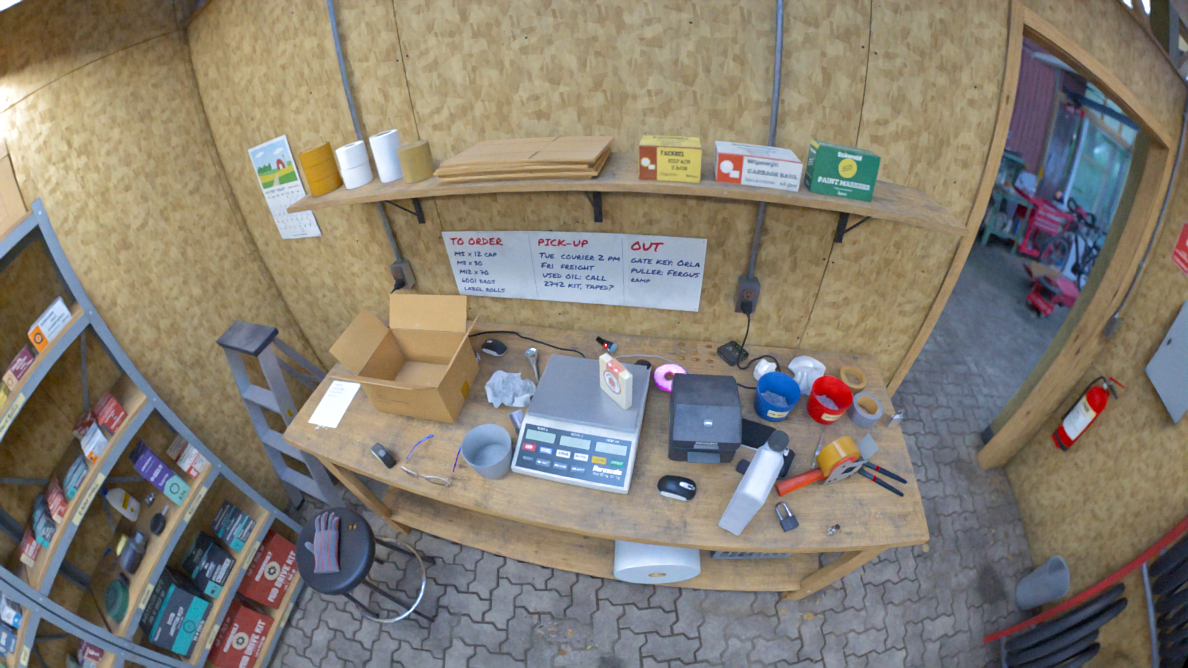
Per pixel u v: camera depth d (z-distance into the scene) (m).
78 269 0.578
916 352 1.070
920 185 0.748
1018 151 2.773
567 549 1.373
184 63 0.810
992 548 1.043
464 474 0.954
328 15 0.758
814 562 1.179
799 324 1.149
